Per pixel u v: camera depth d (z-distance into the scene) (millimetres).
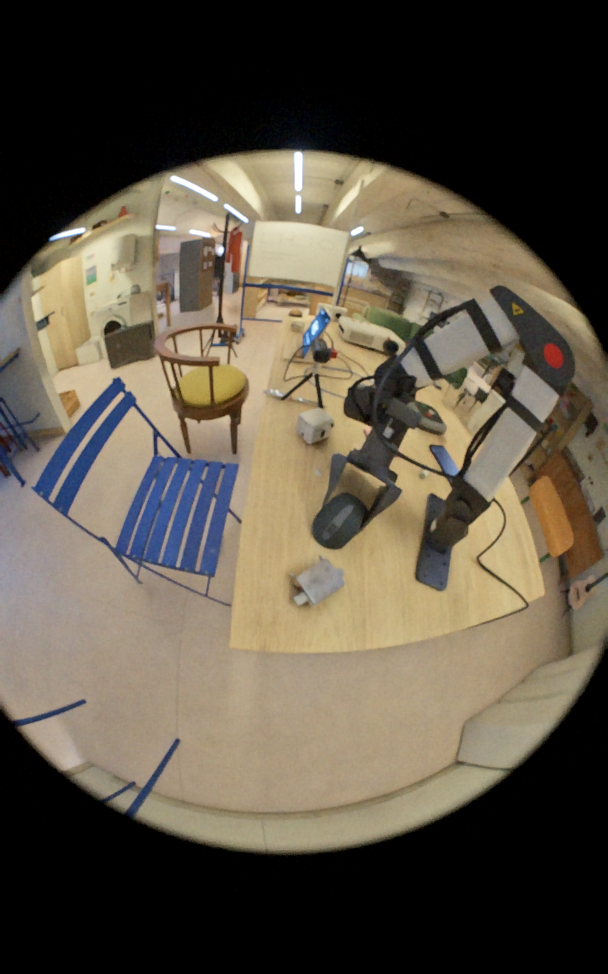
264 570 328
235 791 404
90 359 2092
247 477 1336
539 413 135
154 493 694
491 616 306
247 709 705
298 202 1003
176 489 713
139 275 1542
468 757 357
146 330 1788
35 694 344
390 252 1998
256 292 2822
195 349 2267
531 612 994
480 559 377
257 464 428
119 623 804
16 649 443
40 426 1249
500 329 122
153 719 581
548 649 757
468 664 832
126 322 1792
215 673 781
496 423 205
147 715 585
